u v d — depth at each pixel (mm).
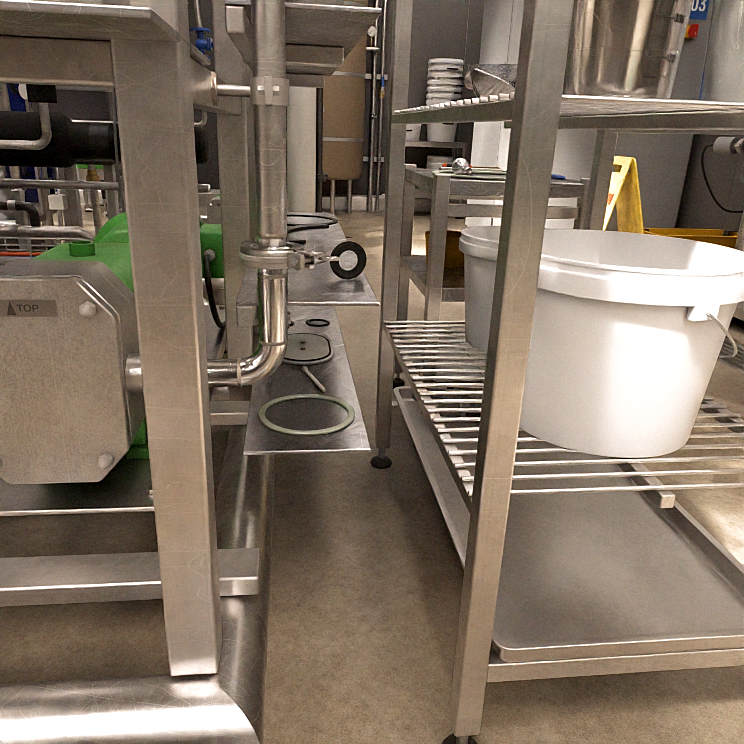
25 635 908
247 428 874
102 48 378
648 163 3847
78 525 1158
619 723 805
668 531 944
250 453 813
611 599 800
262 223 607
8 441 627
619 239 896
